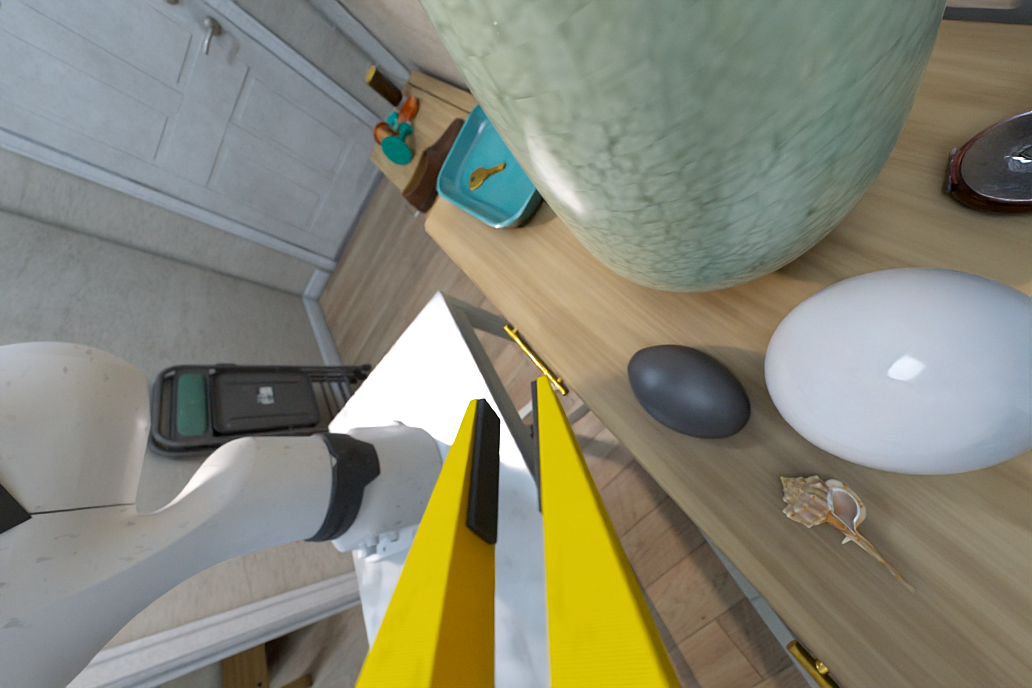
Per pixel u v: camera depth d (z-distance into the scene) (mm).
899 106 104
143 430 285
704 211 114
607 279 287
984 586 149
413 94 1279
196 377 1441
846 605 173
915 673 156
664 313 253
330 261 2533
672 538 914
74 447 238
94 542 236
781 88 81
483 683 54
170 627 915
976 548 152
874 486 174
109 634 243
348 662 1656
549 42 76
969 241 169
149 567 251
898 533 166
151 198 1826
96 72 1504
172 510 280
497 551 385
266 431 1458
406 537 468
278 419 1467
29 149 1524
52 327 1325
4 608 201
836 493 177
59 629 216
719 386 202
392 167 1279
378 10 1012
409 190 1056
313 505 346
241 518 299
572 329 299
